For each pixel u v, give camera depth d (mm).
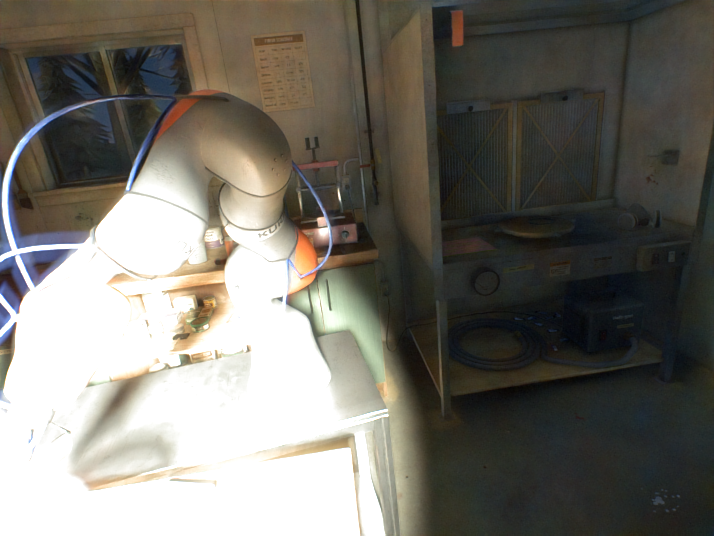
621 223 1923
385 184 2480
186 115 640
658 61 1923
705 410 1892
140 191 597
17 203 2262
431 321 2730
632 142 2150
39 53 2168
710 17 1651
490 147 2166
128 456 931
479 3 1438
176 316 2323
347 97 2298
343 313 2029
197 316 2324
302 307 1993
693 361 2246
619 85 2153
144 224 584
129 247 582
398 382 2351
